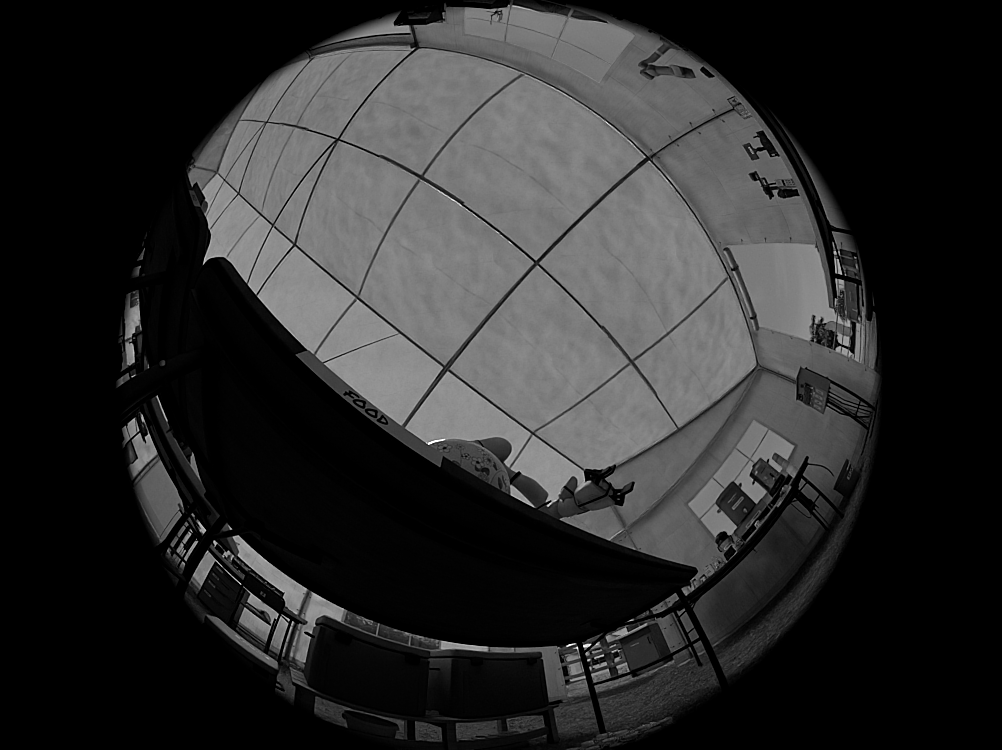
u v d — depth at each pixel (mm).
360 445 208
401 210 1881
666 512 2162
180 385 153
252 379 163
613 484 3226
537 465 3323
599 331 2320
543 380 2769
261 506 241
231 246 1613
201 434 188
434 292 2381
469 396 3020
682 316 1977
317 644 244
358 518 243
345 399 197
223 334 145
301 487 225
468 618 385
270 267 2037
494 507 244
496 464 417
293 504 236
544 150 1387
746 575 762
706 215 1208
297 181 1563
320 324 2378
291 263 2168
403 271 2277
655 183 1327
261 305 170
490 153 1468
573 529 296
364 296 2533
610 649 1847
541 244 1948
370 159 1520
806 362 942
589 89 737
